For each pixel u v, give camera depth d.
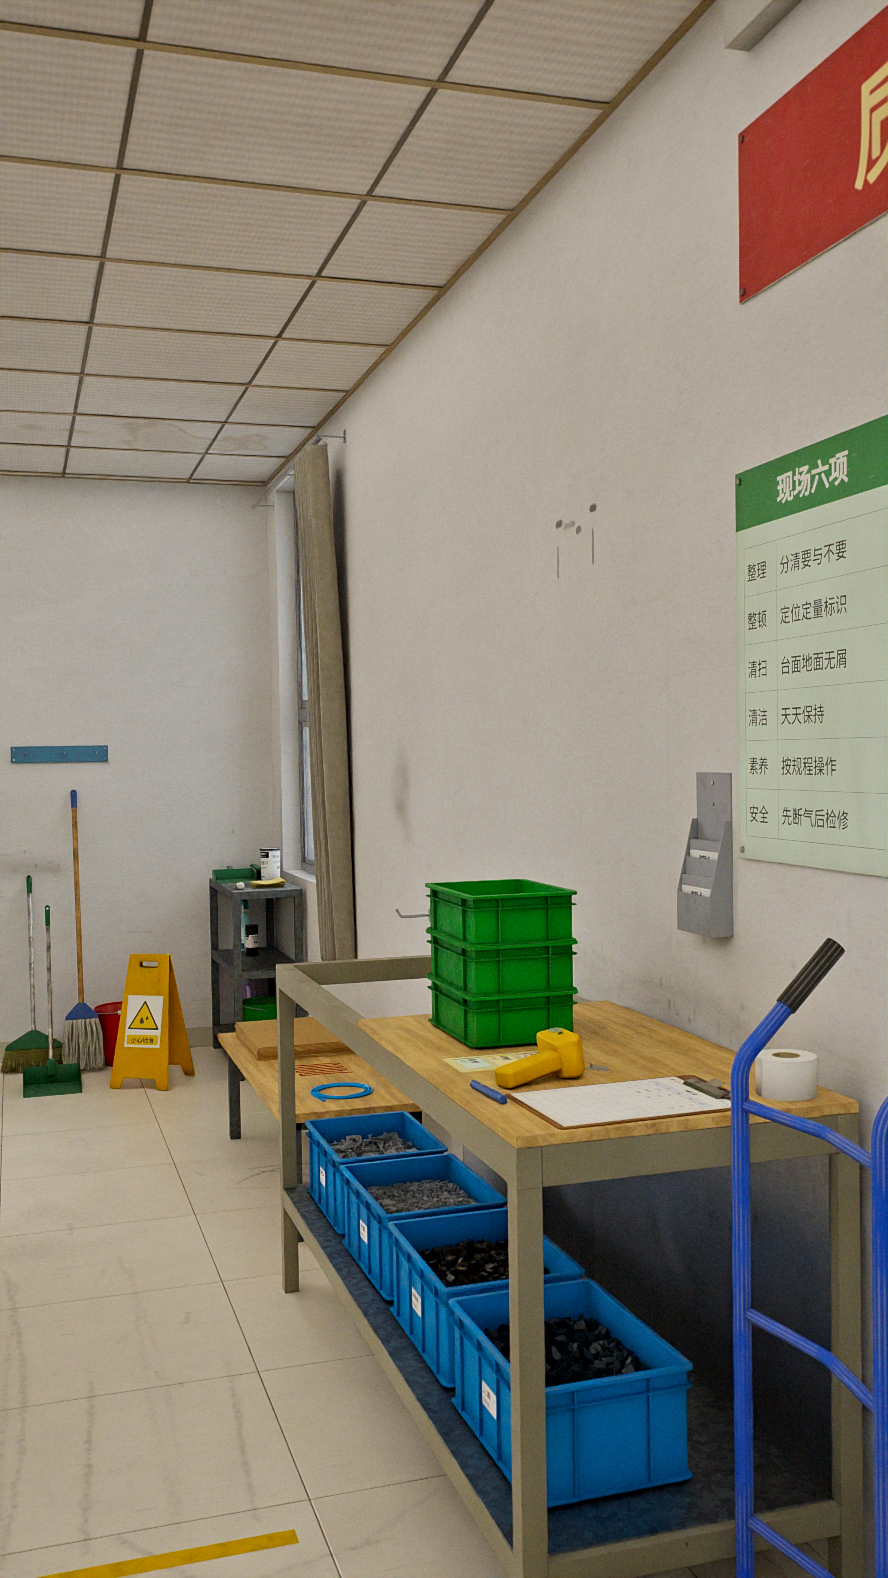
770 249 2.394
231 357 4.799
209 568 7.010
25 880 6.784
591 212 3.124
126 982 6.277
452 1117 2.285
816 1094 2.193
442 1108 2.338
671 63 2.740
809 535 2.300
